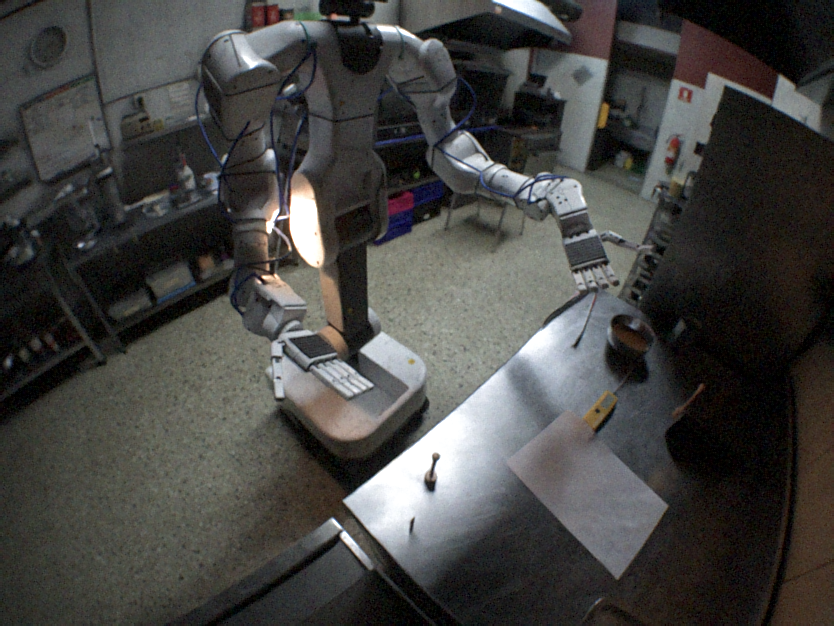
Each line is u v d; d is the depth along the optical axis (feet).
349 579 1.296
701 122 7.030
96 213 4.713
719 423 1.790
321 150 2.150
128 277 6.263
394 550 1.342
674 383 2.102
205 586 2.871
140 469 3.921
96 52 3.357
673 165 12.661
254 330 1.907
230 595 1.081
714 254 2.084
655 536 1.288
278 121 7.440
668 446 1.709
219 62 1.258
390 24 7.719
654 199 14.277
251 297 1.883
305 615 1.128
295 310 1.871
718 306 2.208
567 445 1.772
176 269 6.332
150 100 4.900
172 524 3.409
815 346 1.482
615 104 18.573
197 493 3.851
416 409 4.432
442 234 9.699
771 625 0.487
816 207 1.215
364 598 1.154
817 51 1.065
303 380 4.134
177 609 2.515
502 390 2.090
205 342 6.131
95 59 3.453
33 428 3.814
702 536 1.217
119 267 6.193
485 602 1.145
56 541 2.500
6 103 2.328
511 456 1.735
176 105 5.391
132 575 2.654
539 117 10.532
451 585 1.214
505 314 7.115
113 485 3.587
